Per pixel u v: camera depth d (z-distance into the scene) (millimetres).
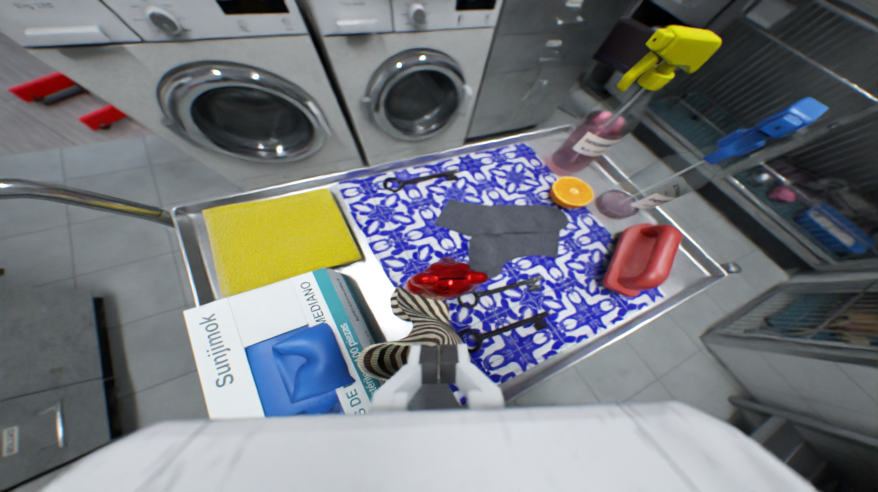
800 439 892
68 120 1223
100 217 1050
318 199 318
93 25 518
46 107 1237
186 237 283
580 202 368
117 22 527
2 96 1228
